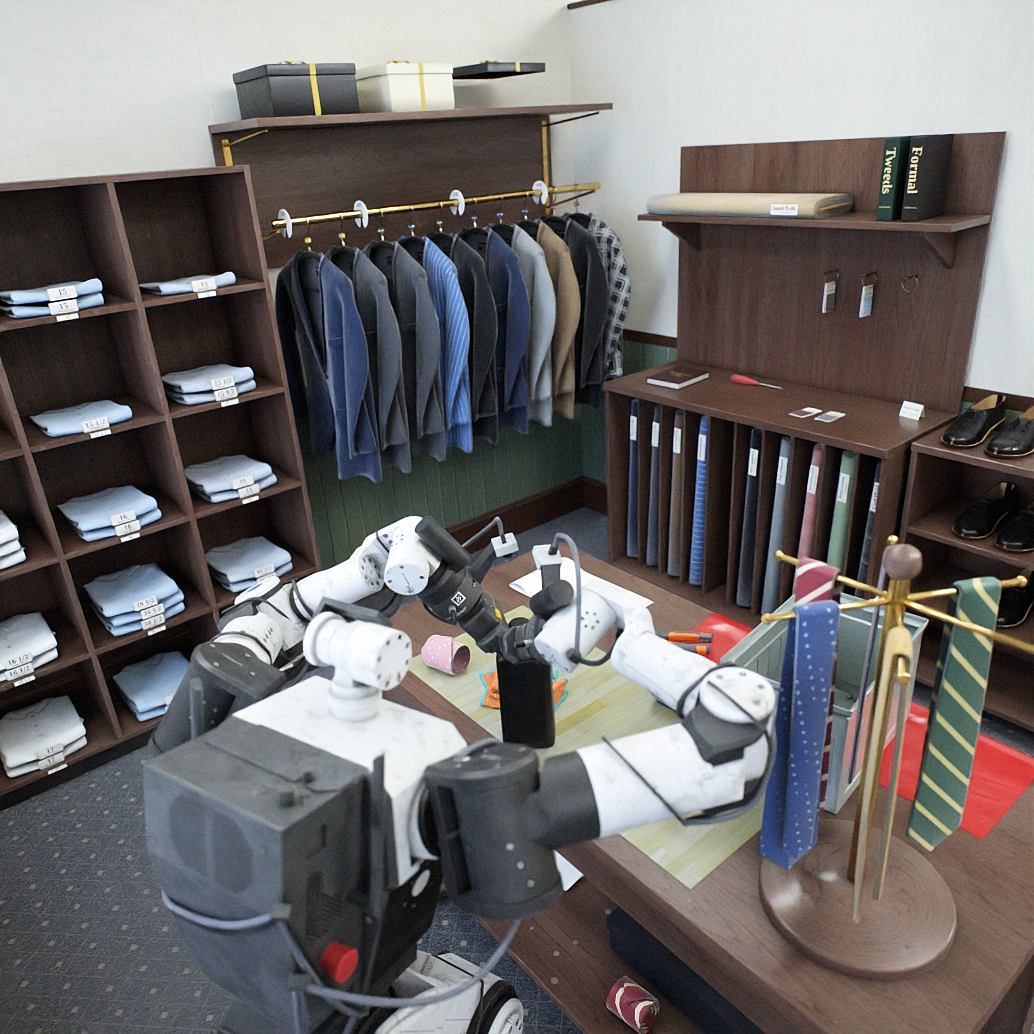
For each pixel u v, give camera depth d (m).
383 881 0.854
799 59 2.805
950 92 2.481
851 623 1.467
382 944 0.898
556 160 3.684
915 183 2.413
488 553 1.300
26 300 2.234
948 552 2.899
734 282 3.239
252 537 3.264
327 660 0.946
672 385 3.201
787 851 1.052
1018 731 2.635
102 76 2.518
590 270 3.239
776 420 2.787
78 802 2.615
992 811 1.250
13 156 2.435
